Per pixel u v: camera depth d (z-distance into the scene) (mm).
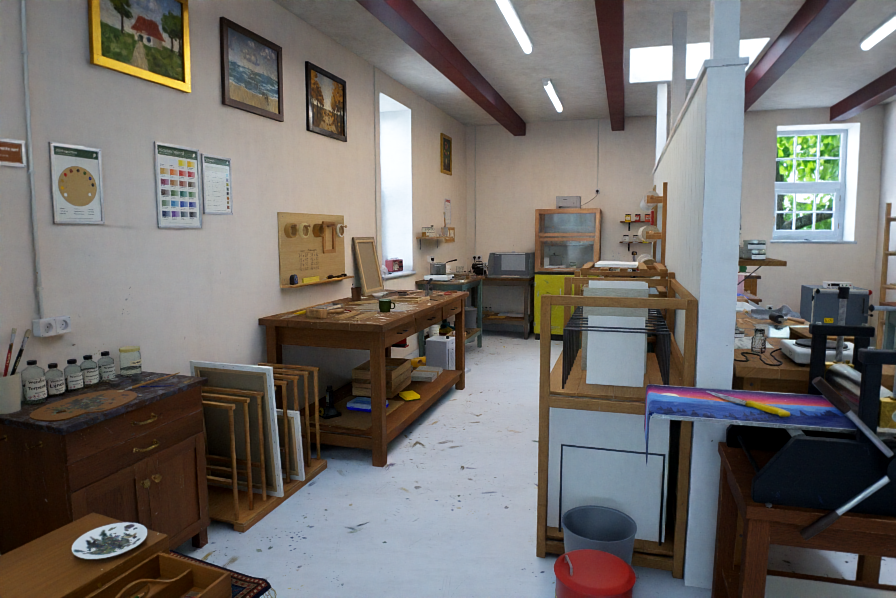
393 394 4242
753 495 1575
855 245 6655
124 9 2484
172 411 2302
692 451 2154
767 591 1868
